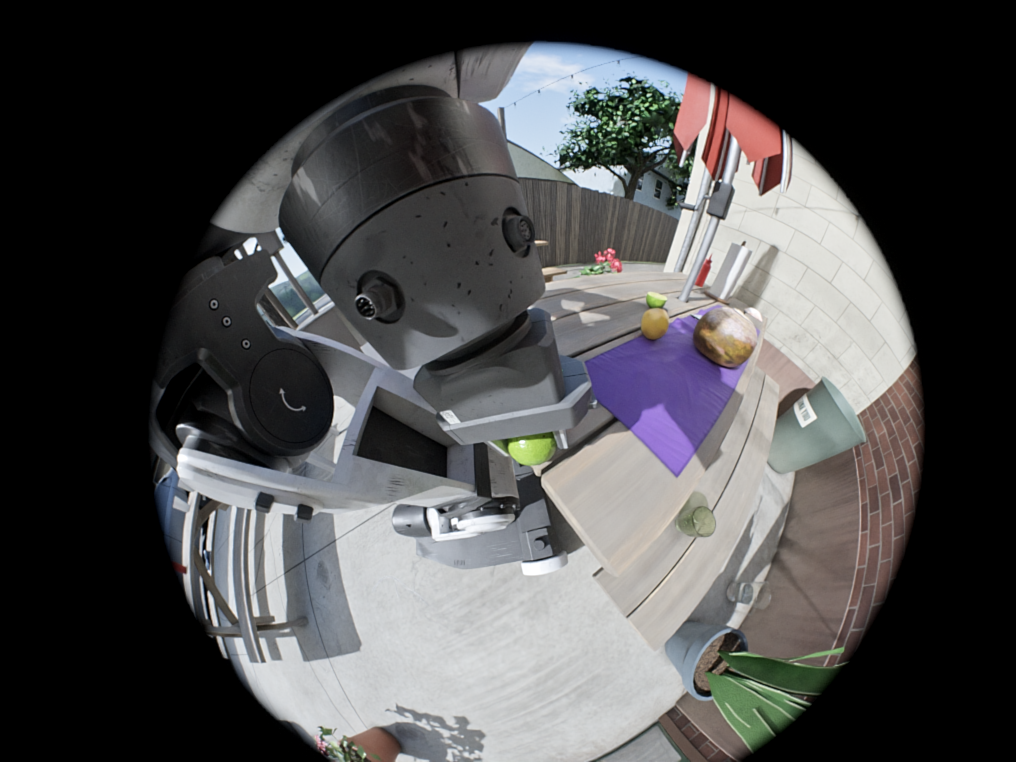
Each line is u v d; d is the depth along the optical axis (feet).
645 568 1.216
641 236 12.210
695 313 1.545
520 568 2.355
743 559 1.954
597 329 1.223
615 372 0.950
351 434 0.376
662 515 0.558
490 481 0.902
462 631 1.822
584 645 1.696
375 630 1.630
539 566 1.868
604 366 0.978
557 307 1.456
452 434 0.397
